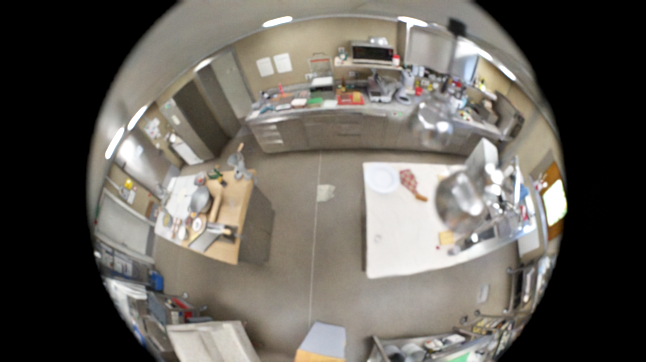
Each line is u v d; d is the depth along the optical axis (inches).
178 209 55.28
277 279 70.47
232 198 54.44
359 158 101.42
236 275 71.85
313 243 78.50
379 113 77.00
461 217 14.99
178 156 113.35
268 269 73.28
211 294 65.15
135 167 58.94
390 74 75.79
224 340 35.67
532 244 29.61
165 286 63.14
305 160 105.01
